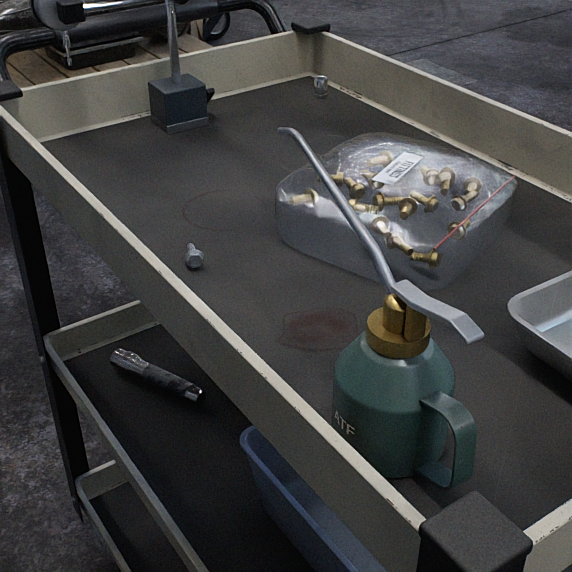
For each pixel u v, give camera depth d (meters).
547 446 0.554
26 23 3.065
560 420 0.576
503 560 0.389
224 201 0.852
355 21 4.127
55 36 1.017
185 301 0.595
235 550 0.887
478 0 4.438
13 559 1.425
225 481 0.970
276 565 0.871
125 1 0.878
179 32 3.429
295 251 0.768
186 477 0.975
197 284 0.722
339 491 0.495
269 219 0.819
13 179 1.004
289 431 0.528
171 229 0.804
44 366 1.149
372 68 1.061
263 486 0.881
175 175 0.904
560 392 0.600
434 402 0.489
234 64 1.100
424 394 0.497
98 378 1.128
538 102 3.193
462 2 4.408
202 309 0.581
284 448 0.544
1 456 1.630
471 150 0.955
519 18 4.148
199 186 0.881
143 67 1.023
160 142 0.978
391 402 0.495
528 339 0.612
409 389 0.494
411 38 3.887
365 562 0.870
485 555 0.391
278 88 1.128
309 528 0.801
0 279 2.166
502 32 3.954
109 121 1.031
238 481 0.969
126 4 0.880
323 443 0.492
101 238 0.742
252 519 0.922
